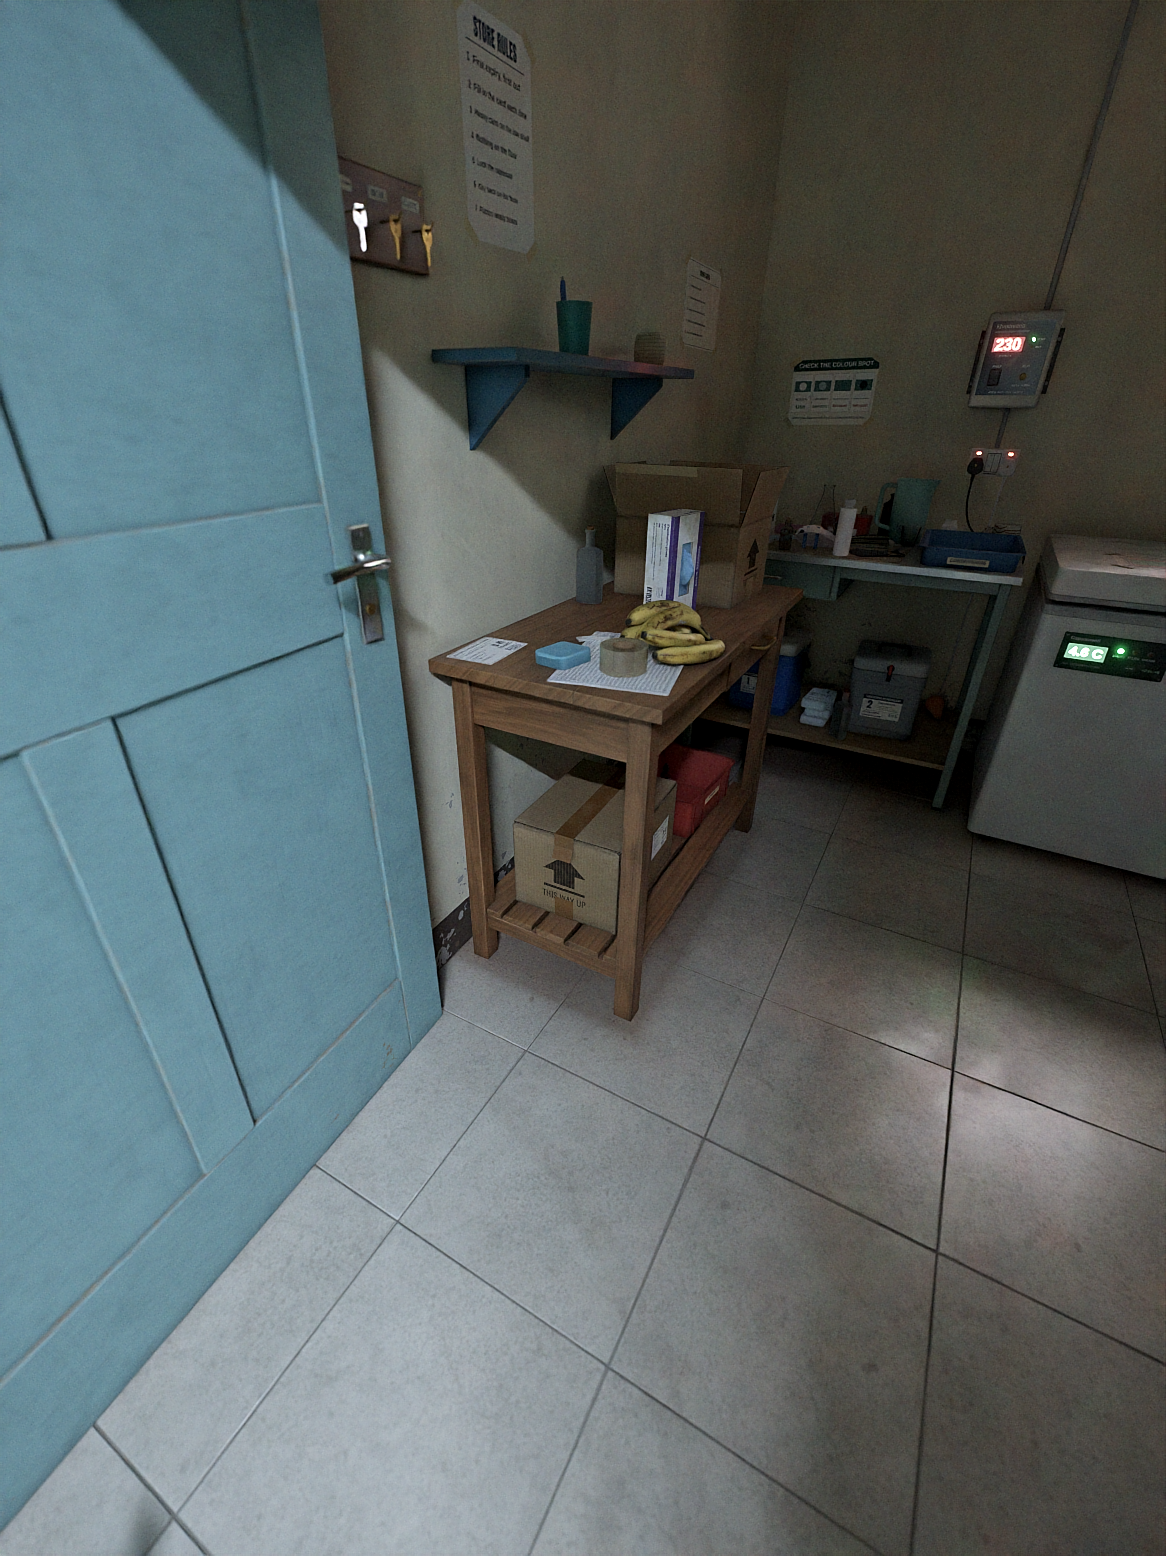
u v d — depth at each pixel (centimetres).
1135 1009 157.6
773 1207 117.9
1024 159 201.0
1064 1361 99.1
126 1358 93.8
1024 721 195.9
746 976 165.7
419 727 137.7
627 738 122.0
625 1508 85.5
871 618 274.7
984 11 192.8
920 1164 124.8
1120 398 212.3
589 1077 140.3
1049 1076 141.5
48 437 62.4
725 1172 123.2
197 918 89.0
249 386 78.9
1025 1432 92.2
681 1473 88.3
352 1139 128.1
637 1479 87.8
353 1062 126.3
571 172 136.3
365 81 93.5
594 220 146.9
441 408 121.2
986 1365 98.6
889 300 229.9
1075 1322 103.4
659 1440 91.1
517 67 116.8
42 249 59.0
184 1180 97.0
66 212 59.9
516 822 154.8
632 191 156.9
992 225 210.1
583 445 165.5
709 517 160.4
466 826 152.4
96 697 70.6
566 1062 143.5
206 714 83.4
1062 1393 95.9
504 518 145.2
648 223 166.4
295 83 74.9
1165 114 184.6
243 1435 91.2
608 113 142.0
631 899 136.8
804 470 264.2
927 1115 133.4
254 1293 105.8
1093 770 192.5
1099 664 180.9
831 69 213.2
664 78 156.9
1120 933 180.5
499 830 176.0
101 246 62.8
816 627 286.8
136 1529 83.5
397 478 116.2
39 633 64.6
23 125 56.0
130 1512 84.8
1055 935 179.6
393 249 102.2
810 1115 133.2
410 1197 118.8
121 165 62.8
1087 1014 156.1
